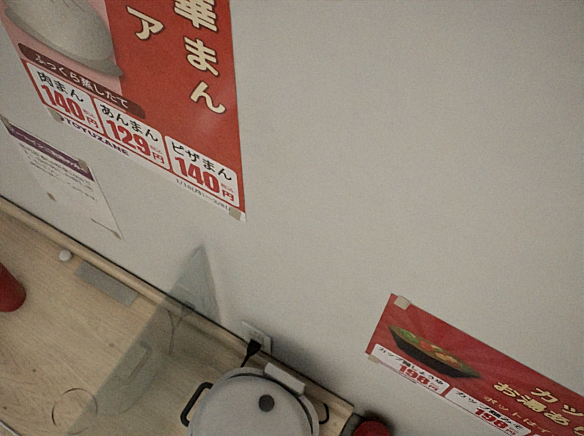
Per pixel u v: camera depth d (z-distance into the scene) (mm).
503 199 586
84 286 1626
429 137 572
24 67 931
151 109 818
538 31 427
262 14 561
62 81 896
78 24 746
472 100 509
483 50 464
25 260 1656
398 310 902
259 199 860
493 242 648
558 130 486
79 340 1562
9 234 1689
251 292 1195
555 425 927
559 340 732
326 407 1494
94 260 1601
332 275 931
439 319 854
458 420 1142
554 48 431
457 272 734
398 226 723
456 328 848
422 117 556
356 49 533
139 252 1391
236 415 1143
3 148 1317
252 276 1121
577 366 758
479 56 470
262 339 1388
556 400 859
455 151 569
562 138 490
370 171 665
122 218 1260
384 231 749
